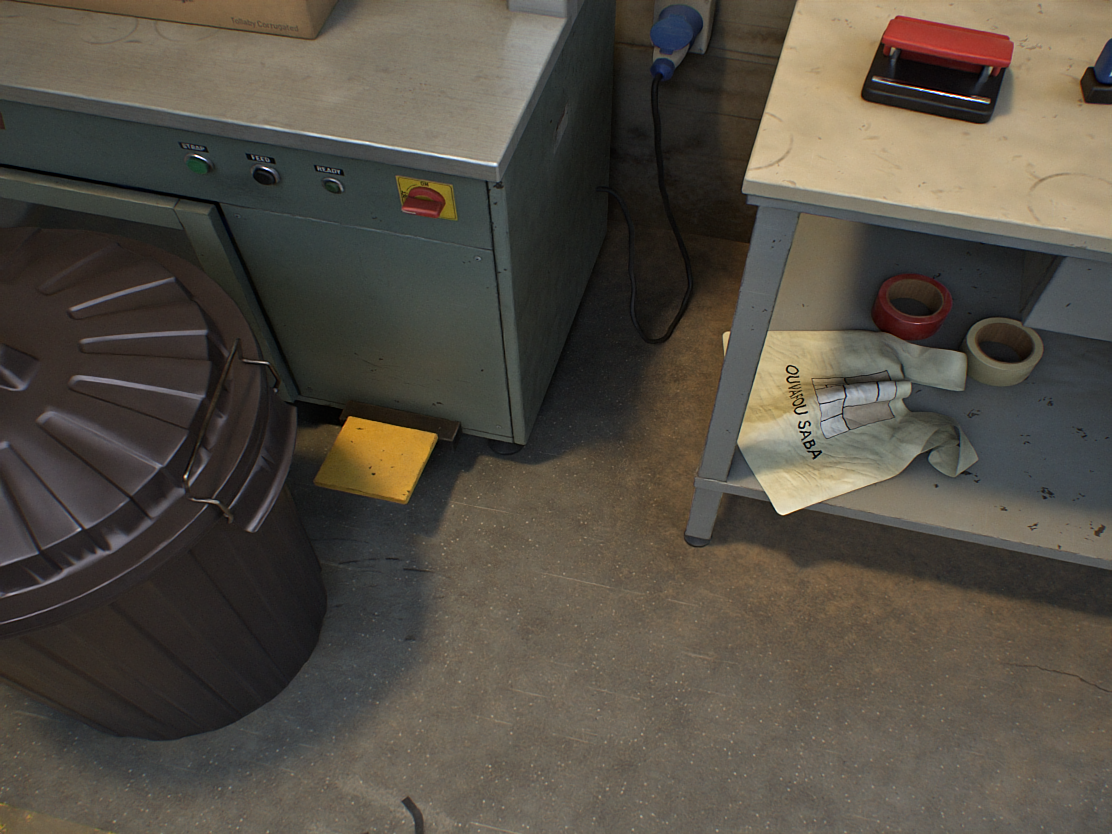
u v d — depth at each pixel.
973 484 1.532
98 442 1.032
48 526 0.998
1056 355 1.654
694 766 1.560
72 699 1.357
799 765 1.560
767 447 1.560
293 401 1.774
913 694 1.616
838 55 1.070
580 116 1.517
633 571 1.729
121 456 1.032
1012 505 1.513
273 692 1.591
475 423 1.728
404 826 1.517
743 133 1.863
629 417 1.890
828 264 1.757
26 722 1.601
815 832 1.509
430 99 1.183
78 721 1.531
